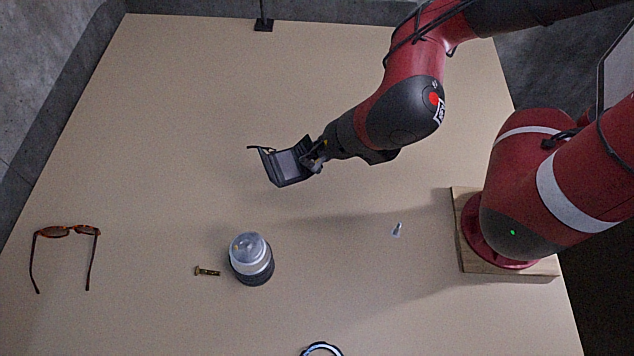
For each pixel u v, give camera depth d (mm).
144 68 1163
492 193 549
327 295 815
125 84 1124
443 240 892
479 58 1241
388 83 521
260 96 1115
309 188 954
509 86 1905
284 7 1554
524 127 583
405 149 1030
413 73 504
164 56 1194
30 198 912
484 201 566
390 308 804
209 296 804
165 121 1054
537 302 820
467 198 941
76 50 1234
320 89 1138
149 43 1225
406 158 1014
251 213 912
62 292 796
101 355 734
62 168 961
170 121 1054
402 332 779
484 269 845
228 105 1092
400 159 1012
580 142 392
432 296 821
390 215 922
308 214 916
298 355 749
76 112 1061
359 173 983
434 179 982
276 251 863
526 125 583
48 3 1088
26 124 1026
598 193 378
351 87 1147
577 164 391
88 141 1009
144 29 1263
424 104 485
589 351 1583
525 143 562
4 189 956
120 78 1137
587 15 1547
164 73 1154
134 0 1529
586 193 389
